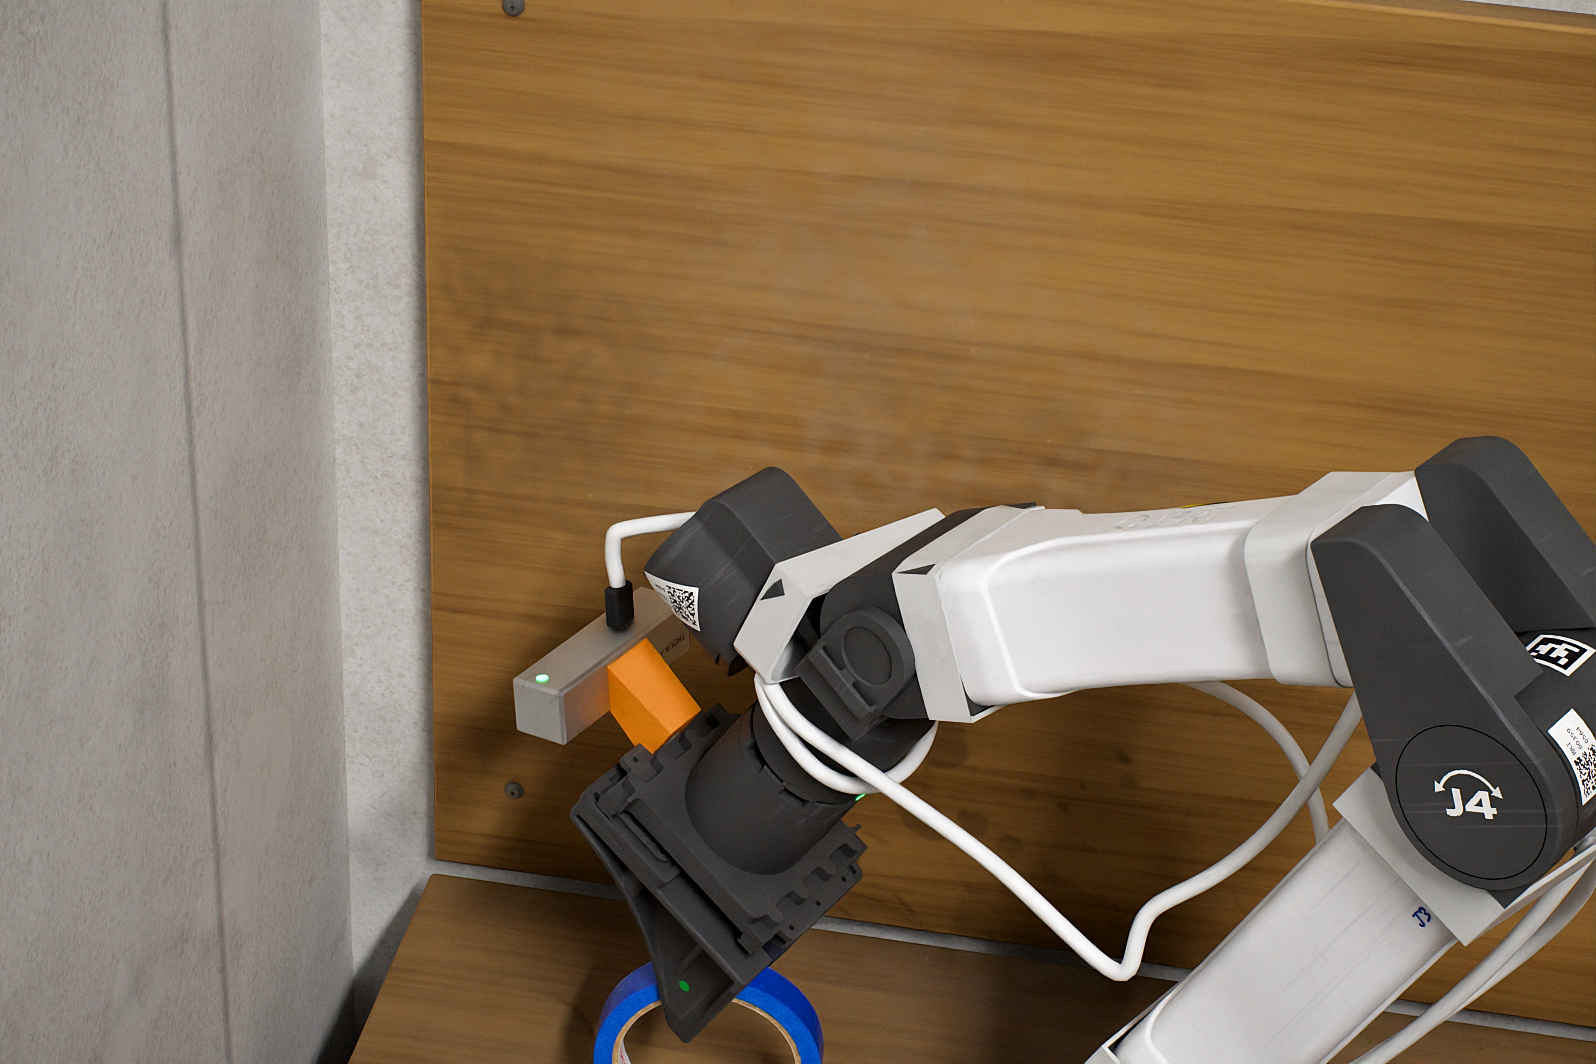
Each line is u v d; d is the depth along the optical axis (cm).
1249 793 146.6
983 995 150.2
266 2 129.1
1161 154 131.0
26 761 113.1
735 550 123.9
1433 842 102.9
